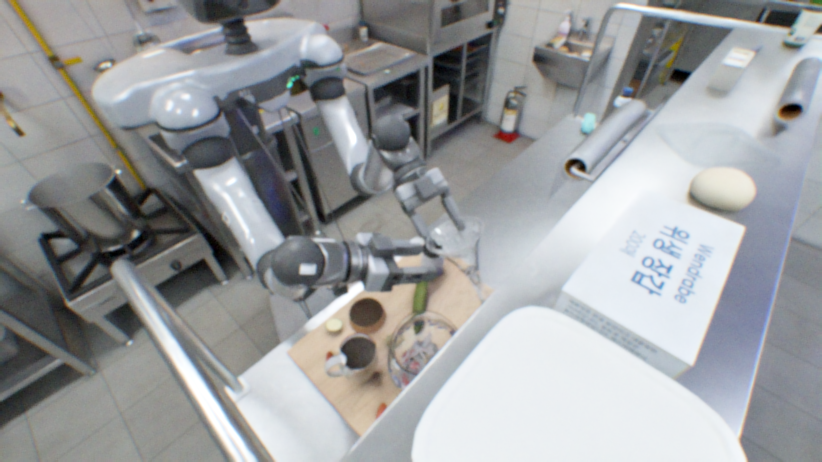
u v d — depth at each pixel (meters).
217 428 0.325
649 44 3.014
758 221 0.521
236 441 0.317
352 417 0.763
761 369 1.728
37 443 1.546
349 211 2.586
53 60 1.565
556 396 0.191
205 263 2.256
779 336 1.848
